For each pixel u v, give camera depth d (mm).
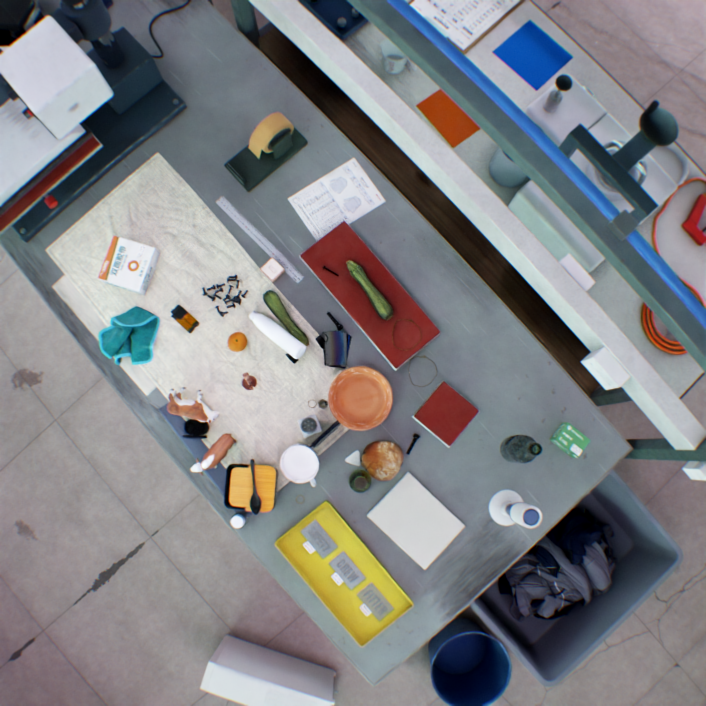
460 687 2302
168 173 1876
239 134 1890
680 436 1469
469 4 1935
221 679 2106
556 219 1721
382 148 2436
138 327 1801
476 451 1780
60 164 1693
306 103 1900
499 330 1818
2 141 1591
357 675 2426
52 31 1369
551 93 1701
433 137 1540
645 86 2700
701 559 2464
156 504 2506
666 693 2401
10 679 2423
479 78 1145
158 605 2460
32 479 2518
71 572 2475
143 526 2496
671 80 2705
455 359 1810
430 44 1228
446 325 1821
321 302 1830
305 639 2443
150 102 1873
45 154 1585
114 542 2489
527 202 1729
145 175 1876
